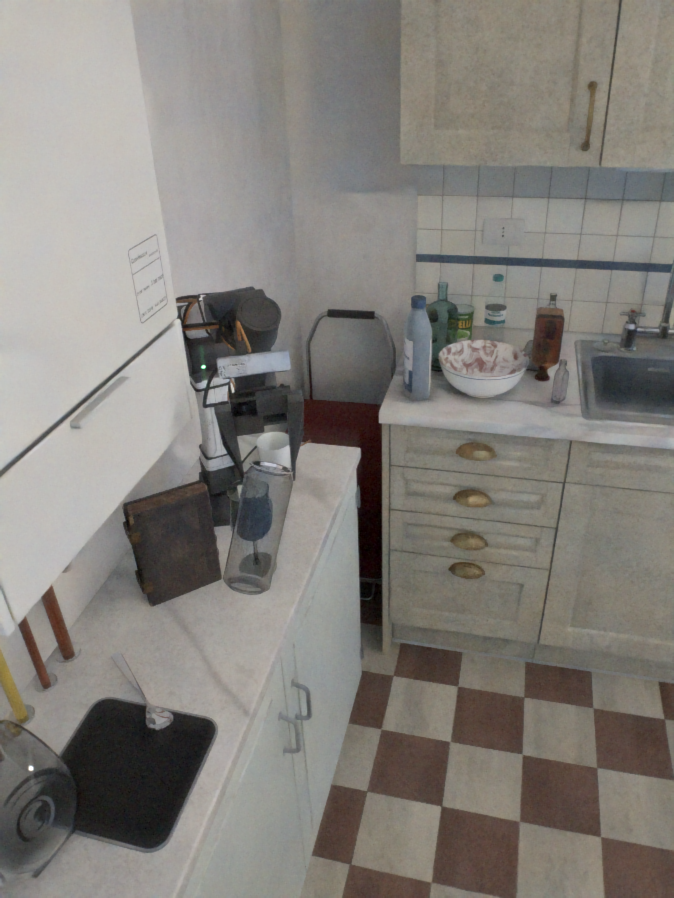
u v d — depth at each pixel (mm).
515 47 1525
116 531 1333
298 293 2319
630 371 1998
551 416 1707
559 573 1920
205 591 1273
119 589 1285
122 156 693
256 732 1111
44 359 607
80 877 841
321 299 2310
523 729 1998
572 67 1523
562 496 1801
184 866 850
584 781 1848
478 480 1832
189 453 1619
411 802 1822
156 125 1328
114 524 1324
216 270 1667
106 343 700
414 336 1712
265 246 1975
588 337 2108
